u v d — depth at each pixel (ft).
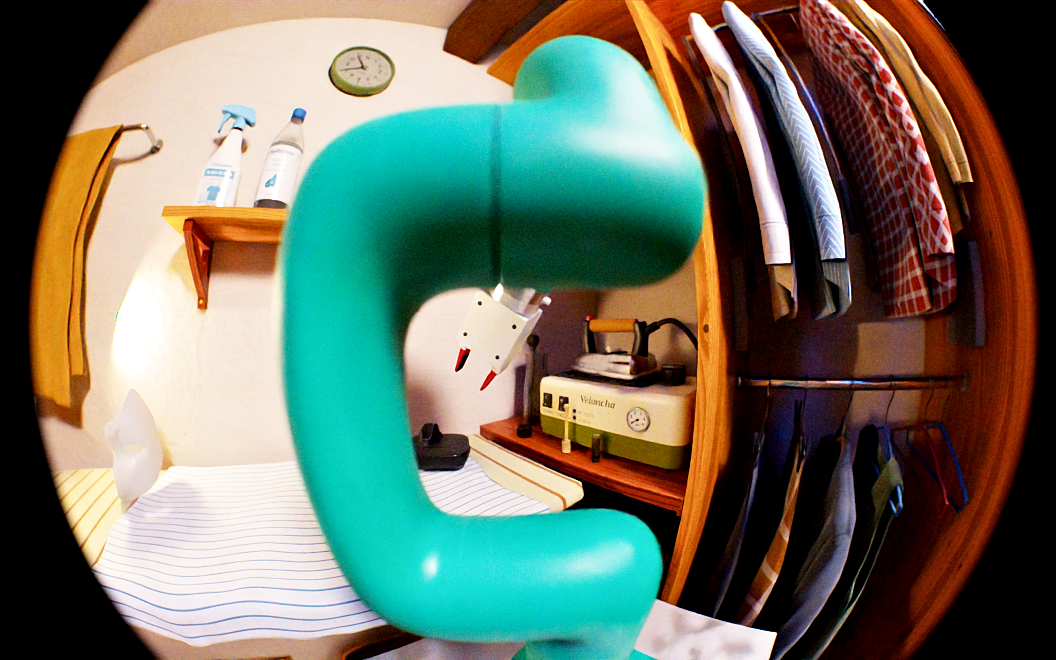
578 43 0.322
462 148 0.243
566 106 0.272
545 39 2.157
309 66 1.369
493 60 2.733
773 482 2.102
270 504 0.873
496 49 2.760
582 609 0.301
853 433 1.534
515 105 0.267
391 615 0.265
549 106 0.271
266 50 1.025
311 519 0.880
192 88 0.649
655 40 1.271
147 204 0.656
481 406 2.627
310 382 0.247
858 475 1.077
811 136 0.775
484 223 0.271
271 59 1.097
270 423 1.409
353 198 0.238
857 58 0.409
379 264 0.275
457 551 0.359
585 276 0.339
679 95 1.323
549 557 0.358
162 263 0.836
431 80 2.210
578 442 1.980
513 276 0.332
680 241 0.303
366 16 1.549
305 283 0.238
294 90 1.345
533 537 0.395
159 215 0.761
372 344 0.310
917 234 0.605
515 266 0.314
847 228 1.601
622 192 0.266
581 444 1.960
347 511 0.263
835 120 1.156
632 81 0.294
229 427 1.186
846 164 1.320
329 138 1.650
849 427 1.578
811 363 1.953
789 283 1.139
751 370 2.424
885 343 1.353
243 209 0.976
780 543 0.927
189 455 0.912
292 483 1.118
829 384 1.234
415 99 2.122
